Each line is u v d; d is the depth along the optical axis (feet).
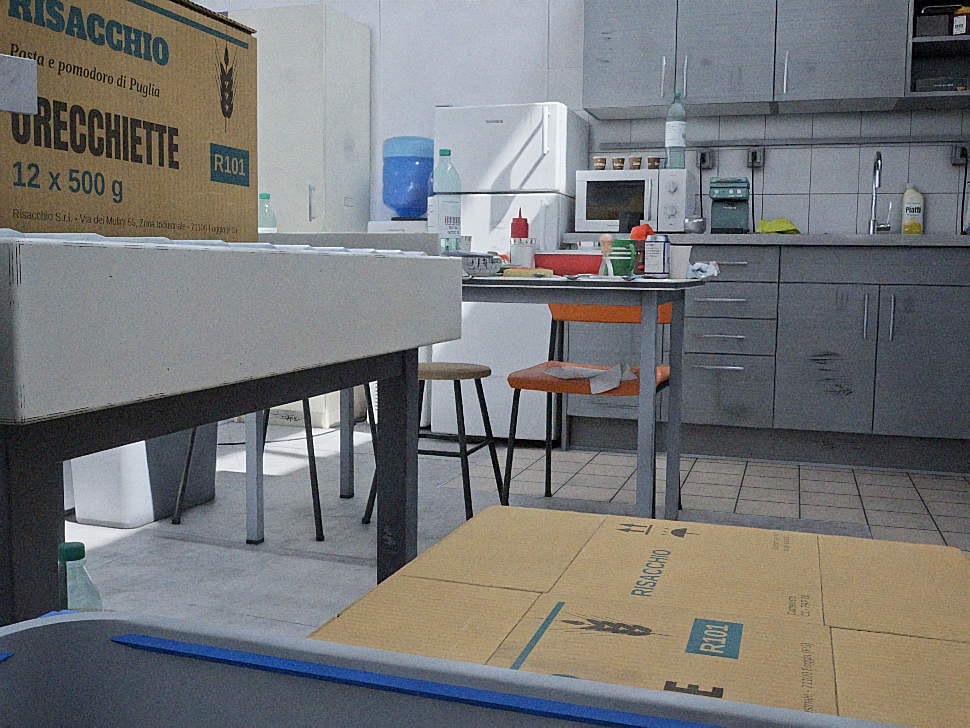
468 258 7.528
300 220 14.412
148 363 2.040
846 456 12.207
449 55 15.170
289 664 1.145
